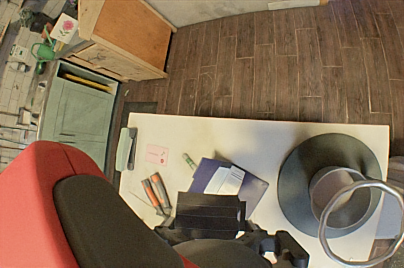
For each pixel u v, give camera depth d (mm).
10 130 1447
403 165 585
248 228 160
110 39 1199
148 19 1506
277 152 367
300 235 296
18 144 1521
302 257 83
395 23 781
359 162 262
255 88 1307
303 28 1179
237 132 426
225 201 176
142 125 596
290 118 1132
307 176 313
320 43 1094
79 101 1651
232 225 164
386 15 820
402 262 488
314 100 1065
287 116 1145
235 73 1417
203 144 466
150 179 533
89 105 1751
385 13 825
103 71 1819
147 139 572
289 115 1139
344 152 283
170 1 1453
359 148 268
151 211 507
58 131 1456
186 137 497
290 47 1214
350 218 202
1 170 1324
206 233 160
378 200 222
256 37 1377
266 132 390
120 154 542
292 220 305
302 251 91
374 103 838
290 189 325
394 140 726
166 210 456
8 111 1429
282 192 332
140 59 1464
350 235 240
